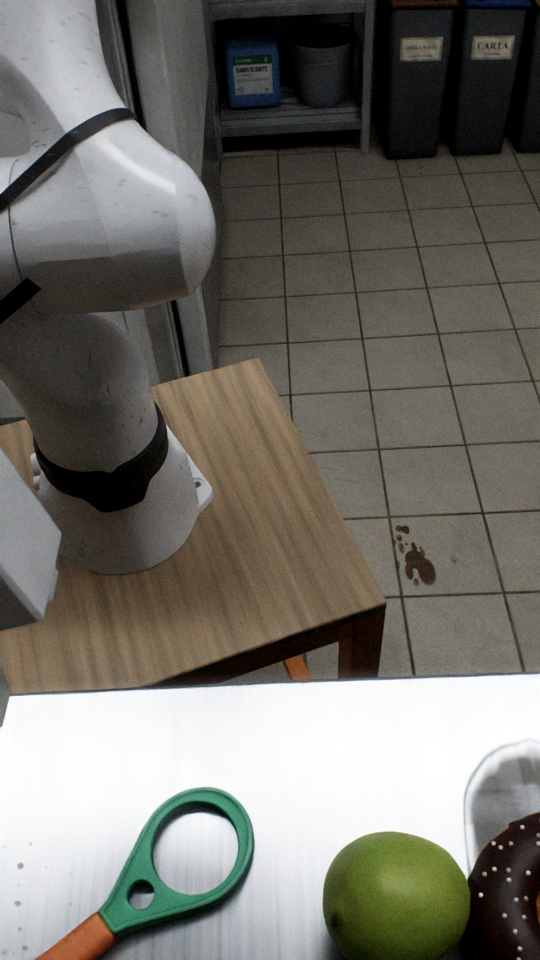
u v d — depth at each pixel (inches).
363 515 66.50
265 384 36.63
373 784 17.40
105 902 15.63
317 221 96.19
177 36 58.40
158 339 64.50
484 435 71.78
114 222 19.65
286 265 90.66
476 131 101.64
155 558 30.04
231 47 99.57
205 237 20.84
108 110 19.83
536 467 68.99
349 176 102.62
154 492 28.40
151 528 29.20
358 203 98.31
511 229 92.86
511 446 70.74
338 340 81.71
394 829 16.77
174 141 55.47
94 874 16.47
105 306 21.43
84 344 24.15
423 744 17.92
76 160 19.35
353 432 72.91
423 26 90.97
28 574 8.80
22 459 34.26
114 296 20.92
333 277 88.68
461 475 68.84
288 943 15.44
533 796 17.03
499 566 62.53
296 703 18.70
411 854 14.16
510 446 70.75
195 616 28.68
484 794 17.12
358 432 72.87
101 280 20.39
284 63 111.06
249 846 16.24
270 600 28.95
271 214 97.75
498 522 65.33
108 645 28.11
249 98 104.79
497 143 103.00
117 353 24.57
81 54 19.75
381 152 106.24
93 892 16.23
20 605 8.66
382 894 13.55
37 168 19.34
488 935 14.07
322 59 99.67
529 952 13.60
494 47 92.91
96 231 19.66
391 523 65.84
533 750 17.69
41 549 9.25
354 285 87.64
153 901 15.69
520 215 94.69
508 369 77.31
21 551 8.78
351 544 30.41
